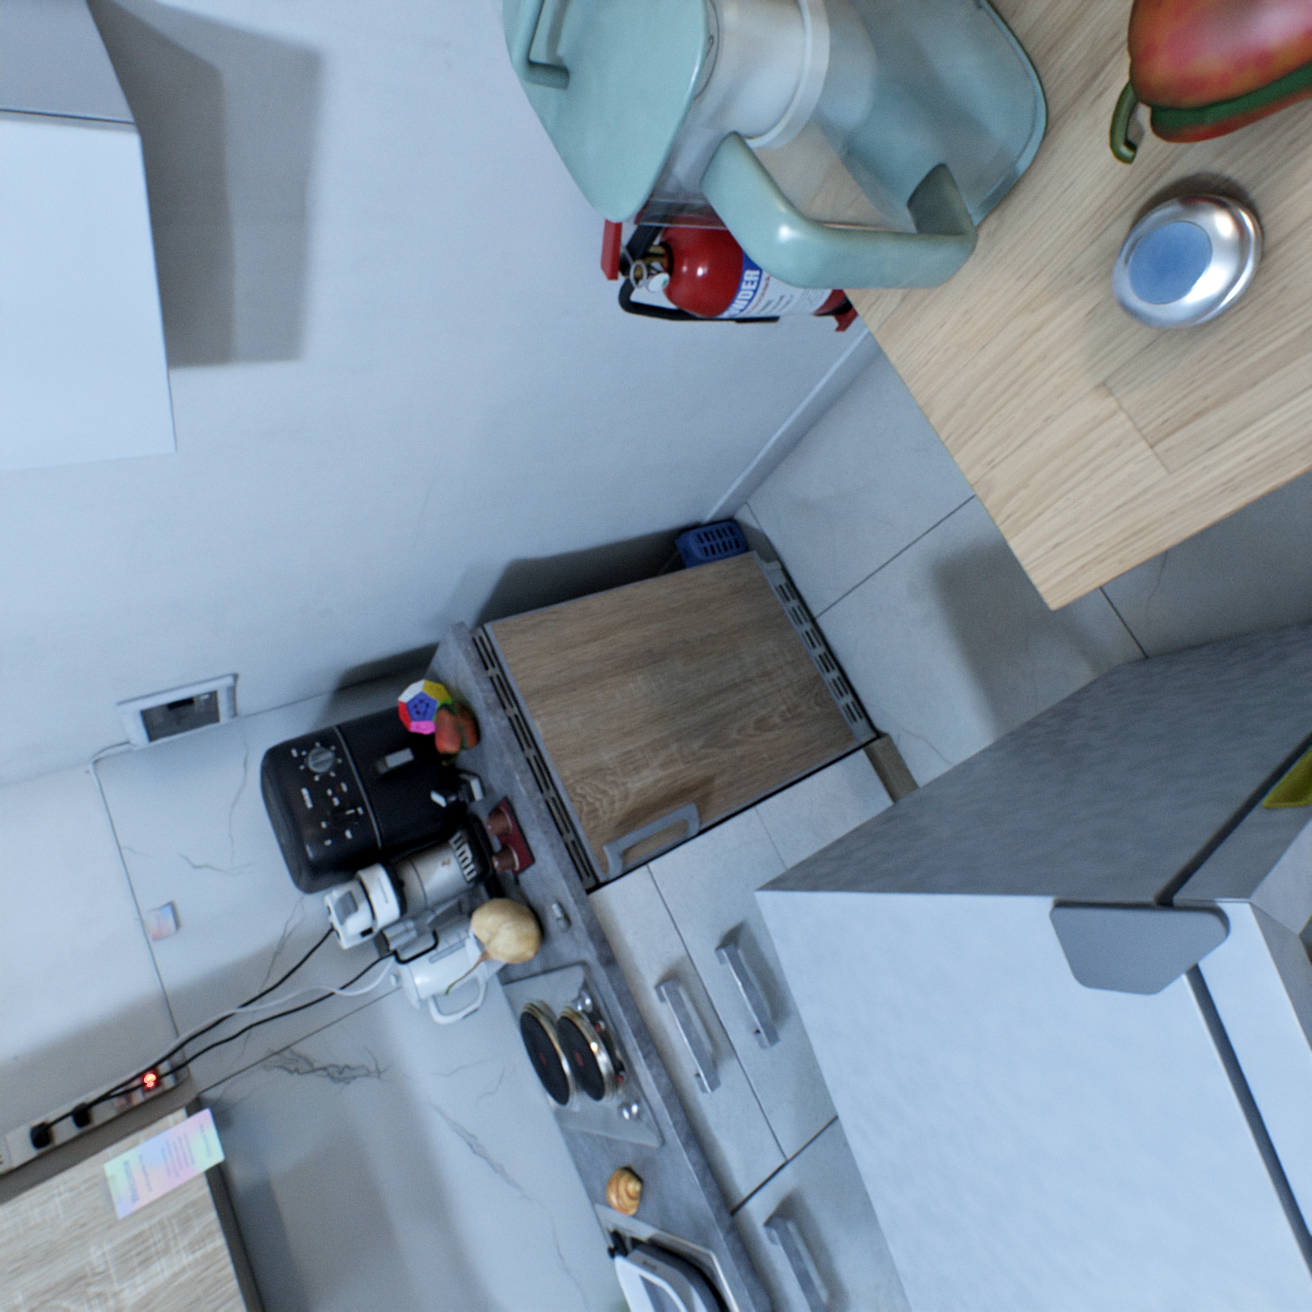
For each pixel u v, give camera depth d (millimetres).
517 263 863
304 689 1669
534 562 1633
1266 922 427
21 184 446
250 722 1648
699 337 1164
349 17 571
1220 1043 462
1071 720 1003
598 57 310
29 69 438
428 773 1449
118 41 521
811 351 1368
